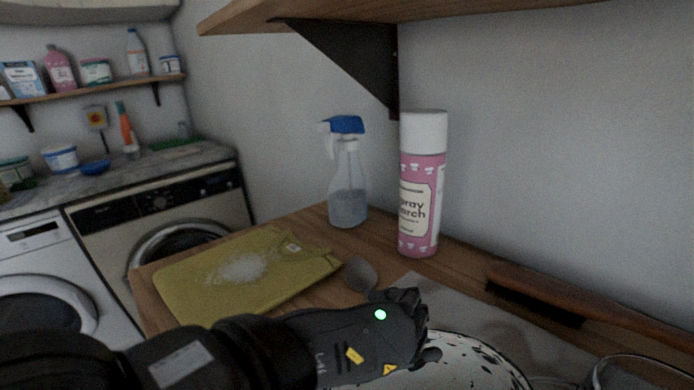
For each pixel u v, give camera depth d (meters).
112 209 0.913
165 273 0.420
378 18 0.362
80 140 1.223
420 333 0.175
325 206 0.639
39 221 0.793
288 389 0.109
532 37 0.290
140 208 0.972
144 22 1.202
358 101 0.548
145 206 0.980
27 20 0.907
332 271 0.426
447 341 0.247
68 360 0.080
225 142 1.210
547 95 0.306
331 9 0.290
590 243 0.324
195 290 0.394
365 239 0.509
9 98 0.940
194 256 0.463
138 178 0.940
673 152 0.231
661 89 0.222
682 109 0.217
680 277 0.256
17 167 0.947
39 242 0.806
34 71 0.928
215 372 0.100
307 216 0.601
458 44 0.362
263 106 0.839
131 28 1.180
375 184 0.602
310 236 0.530
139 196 0.957
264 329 0.126
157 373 0.098
